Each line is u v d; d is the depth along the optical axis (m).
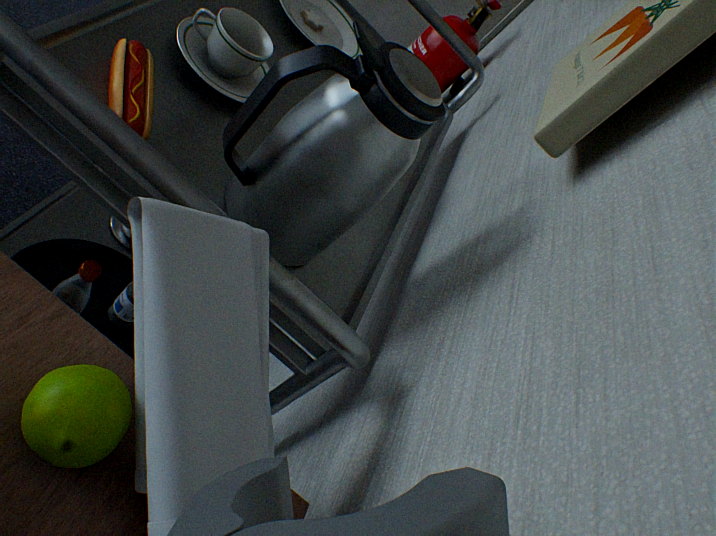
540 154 0.809
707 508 0.278
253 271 0.501
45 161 1.625
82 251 1.203
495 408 0.467
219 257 0.481
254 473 0.241
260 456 0.450
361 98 0.595
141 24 0.784
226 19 0.820
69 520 0.417
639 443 0.335
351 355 0.579
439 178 1.164
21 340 0.457
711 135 0.507
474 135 1.195
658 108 0.626
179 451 0.398
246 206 0.682
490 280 0.644
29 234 1.154
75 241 1.187
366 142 0.597
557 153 0.635
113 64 0.681
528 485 0.379
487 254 0.702
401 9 2.901
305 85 0.967
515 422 0.435
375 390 0.672
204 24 0.844
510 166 0.873
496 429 0.447
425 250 0.901
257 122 0.836
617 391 0.377
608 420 0.366
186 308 0.438
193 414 0.416
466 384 0.527
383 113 0.587
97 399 0.401
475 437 0.460
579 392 0.405
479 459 0.437
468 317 0.621
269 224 0.674
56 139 0.619
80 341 0.486
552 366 0.449
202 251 0.470
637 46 0.567
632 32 0.673
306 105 0.630
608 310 0.445
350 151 0.602
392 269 0.966
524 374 0.470
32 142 0.608
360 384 0.720
